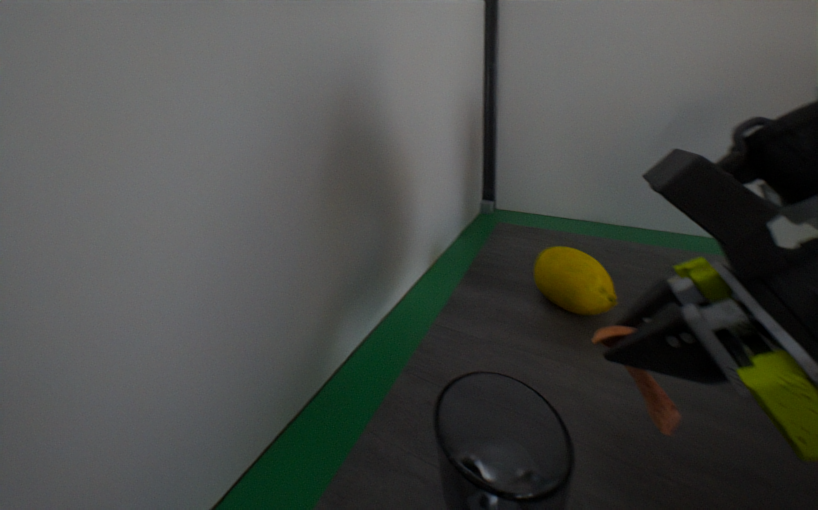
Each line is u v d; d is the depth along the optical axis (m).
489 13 0.835
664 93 0.693
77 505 0.143
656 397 0.209
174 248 0.177
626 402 0.274
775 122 0.202
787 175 0.200
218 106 0.198
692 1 0.671
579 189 0.766
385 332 0.362
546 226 0.719
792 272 0.188
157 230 0.169
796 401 0.140
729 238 0.187
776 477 0.218
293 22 0.252
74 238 0.141
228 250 0.206
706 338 0.188
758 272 0.196
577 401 0.275
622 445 0.238
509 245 0.608
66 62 0.138
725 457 0.230
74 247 0.141
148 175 0.165
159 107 0.169
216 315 0.199
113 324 0.153
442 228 0.569
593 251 0.584
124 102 0.156
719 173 0.189
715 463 0.226
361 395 0.280
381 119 0.374
